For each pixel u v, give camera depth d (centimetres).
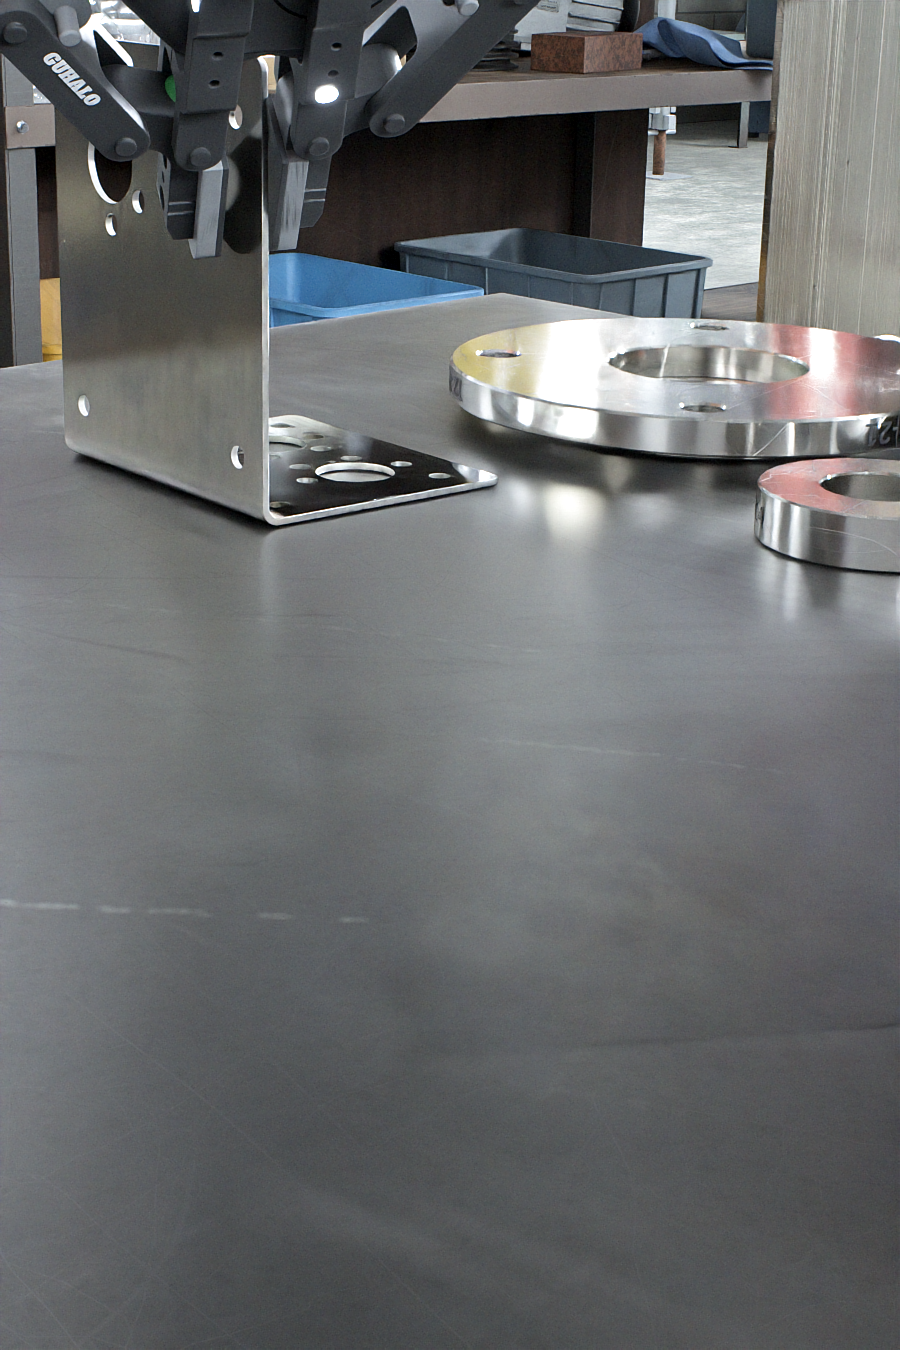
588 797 42.5
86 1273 27.5
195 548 57.9
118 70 53.4
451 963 35.8
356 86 54.5
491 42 53.1
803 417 65.6
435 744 45.0
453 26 52.5
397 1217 28.9
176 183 55.6
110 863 39.1
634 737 45.6
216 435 60.5
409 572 56.3
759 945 36.6
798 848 40.4
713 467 67.5
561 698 47.7
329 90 52.4
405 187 373.7
